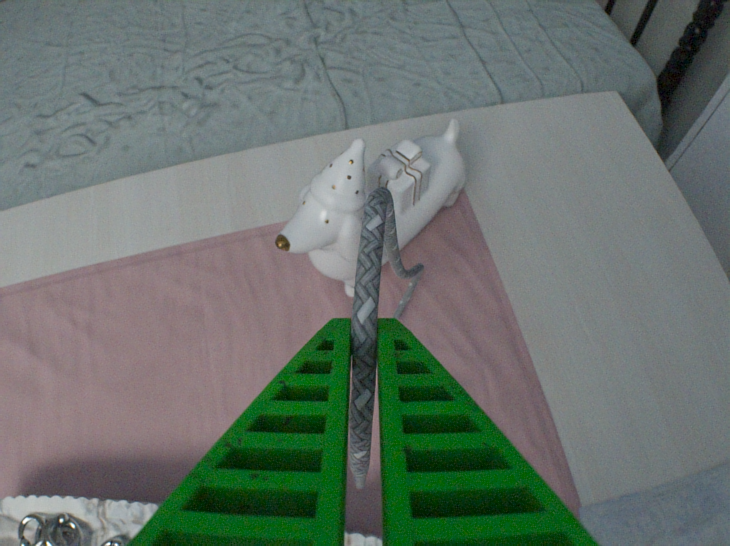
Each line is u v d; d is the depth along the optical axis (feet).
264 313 1.373
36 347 1.324
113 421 1.234
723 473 1.125
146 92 3.561
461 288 1.403
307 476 0.223
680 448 1.184
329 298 1.392
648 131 4.006
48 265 1.449
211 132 3.386
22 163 3.309
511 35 3.863
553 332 1.344
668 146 4.204
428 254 1.452
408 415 0.267
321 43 3.790
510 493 0.216
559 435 1.217
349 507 1.146
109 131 3.398
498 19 3.954
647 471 1.163
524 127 1.680
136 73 3.704
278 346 1.330
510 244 1.470
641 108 3.955
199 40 3.855
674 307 1.371
